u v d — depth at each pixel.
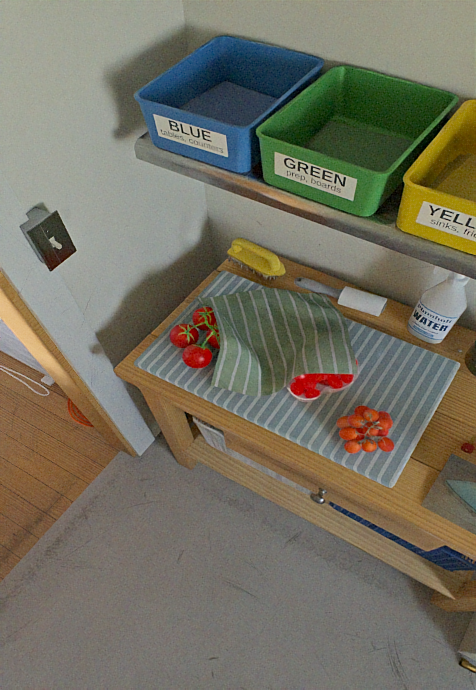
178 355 1.147
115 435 1.695
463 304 1.064
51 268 0.937
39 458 1.922
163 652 1.564
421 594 1.648
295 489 1.600
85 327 1.179
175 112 0.781
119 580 1.680
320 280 1.308
